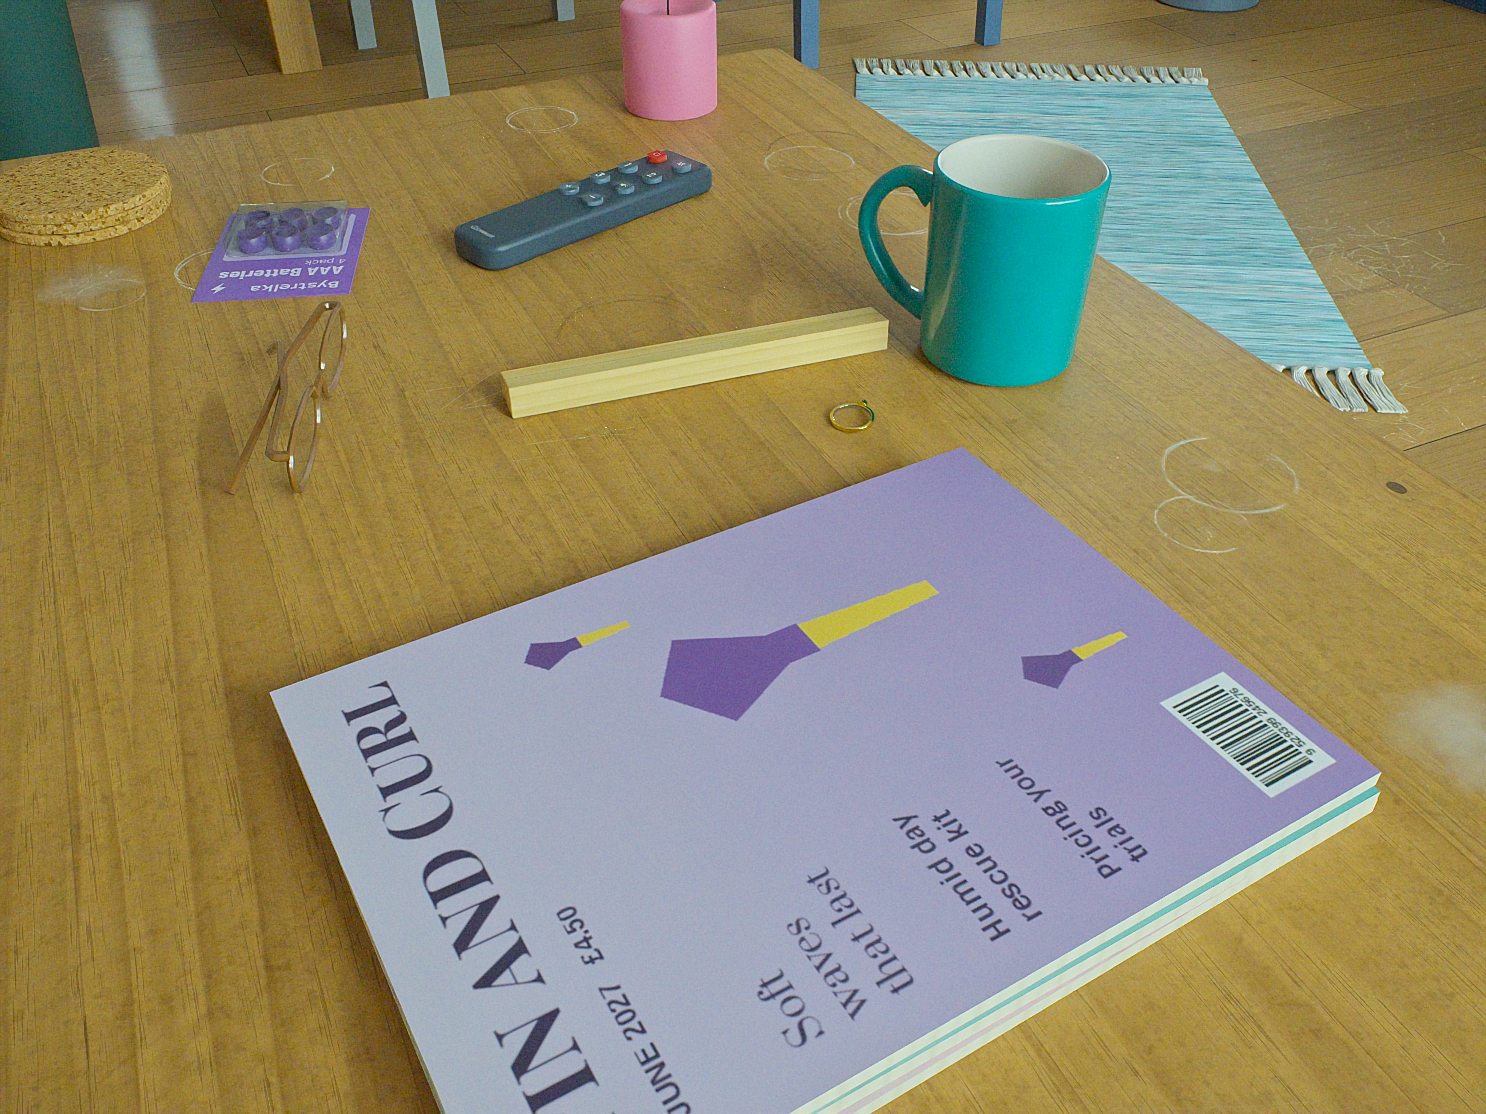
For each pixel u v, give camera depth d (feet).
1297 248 5.509
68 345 2.091
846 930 1.149
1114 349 2.088
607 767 1.300
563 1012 1.084
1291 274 5.320
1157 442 1.874
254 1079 1.099
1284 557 1.663
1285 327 4.960
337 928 1.218
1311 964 1.190
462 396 1.970
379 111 2.941
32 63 5.577
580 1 8.450
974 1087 1.095
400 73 7.316
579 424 1.909
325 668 1.497
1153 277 5.289
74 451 1.850
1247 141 6.520
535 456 1.842
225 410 1.937
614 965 1.120
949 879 1.192
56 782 1.360
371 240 2.404
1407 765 1.382
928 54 7.602
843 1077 1.039
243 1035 1.131
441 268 2.313
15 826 1.313
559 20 8.104
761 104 2.982
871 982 1.107
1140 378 2.016
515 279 2.279
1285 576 1.633
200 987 1.168
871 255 2.049
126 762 1.382
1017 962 1.123
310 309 2.190
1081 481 1.796
